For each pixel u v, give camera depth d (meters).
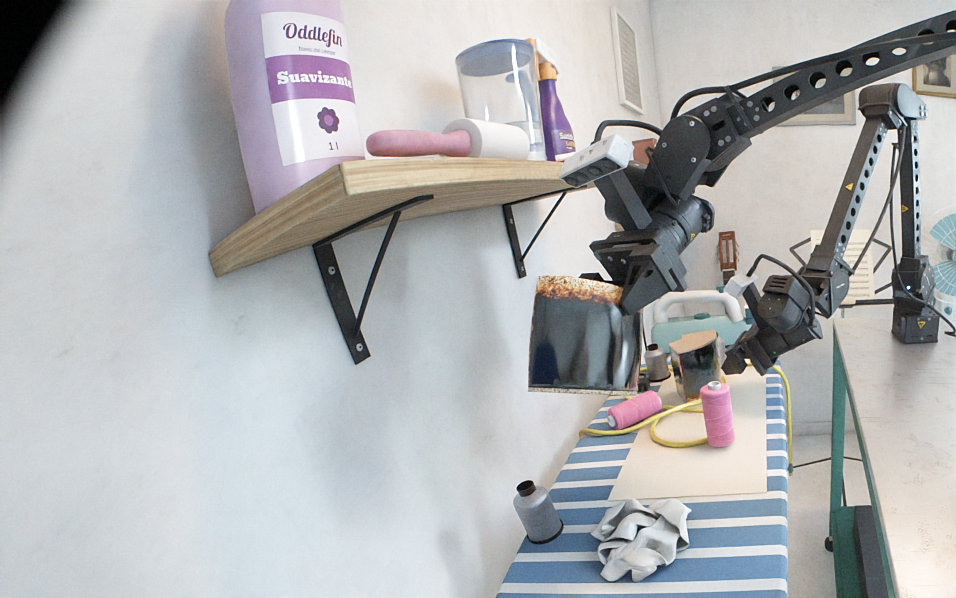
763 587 0.446
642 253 0.366
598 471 0.640
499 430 0.598
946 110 1.457
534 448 0.701
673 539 0.478
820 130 1.540
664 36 1.274
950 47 0.268
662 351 0.880
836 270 0.669
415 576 0.412
